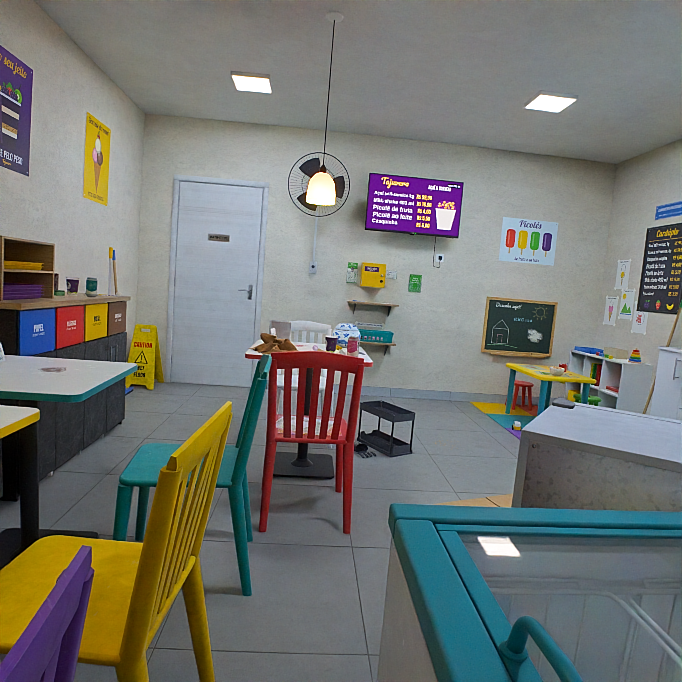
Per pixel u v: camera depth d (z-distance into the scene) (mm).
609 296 5243
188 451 885
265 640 1554
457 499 2786
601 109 3831
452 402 5332
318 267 5149
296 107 4400
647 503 956
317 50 3275
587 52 2974
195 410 4194
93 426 3102
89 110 3679
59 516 2212
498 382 5431
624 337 4938
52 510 2260
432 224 5009
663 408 3748
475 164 5143
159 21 3016
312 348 3016
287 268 5127
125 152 4450
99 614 992
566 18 2632
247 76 3712
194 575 1248
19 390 1507
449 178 5141
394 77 3607
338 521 2413
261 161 4987
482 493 2898
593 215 5295
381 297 5232
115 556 1206
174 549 991
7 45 2630
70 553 1199
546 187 5224
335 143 5019
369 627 1658
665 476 937
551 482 1054
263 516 2249
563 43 2898
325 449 3470
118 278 4533
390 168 5086
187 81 3964
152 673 1376
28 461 1796
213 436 1018
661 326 4409
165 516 848
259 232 5068
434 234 5023
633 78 3248
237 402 4587
